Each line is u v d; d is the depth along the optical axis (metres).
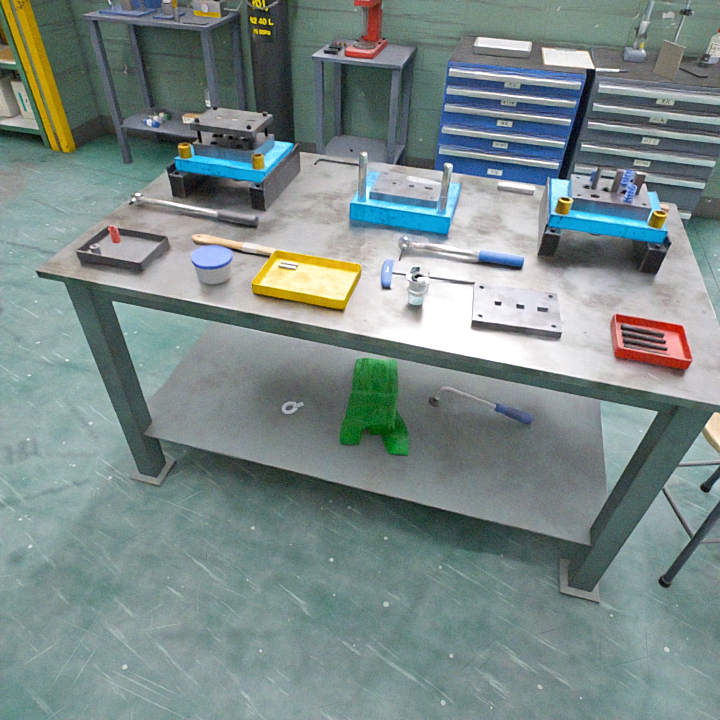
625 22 2.627
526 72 2.393
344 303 1.083
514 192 1.519
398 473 1.471
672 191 2.531
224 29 3.135
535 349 1.019
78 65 3.432
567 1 2.634
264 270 1.163
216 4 2.873
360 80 3.117
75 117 3.492
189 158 1.397
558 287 1.175
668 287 1.188
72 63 3.382
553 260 1.257
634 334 1.039
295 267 1.181
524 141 2.530
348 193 1.483
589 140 2.486
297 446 1.528
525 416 1.595
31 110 3.555
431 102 3.092
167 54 3.316
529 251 1.284
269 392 1.681
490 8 2.734
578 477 1.479
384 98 3.146
